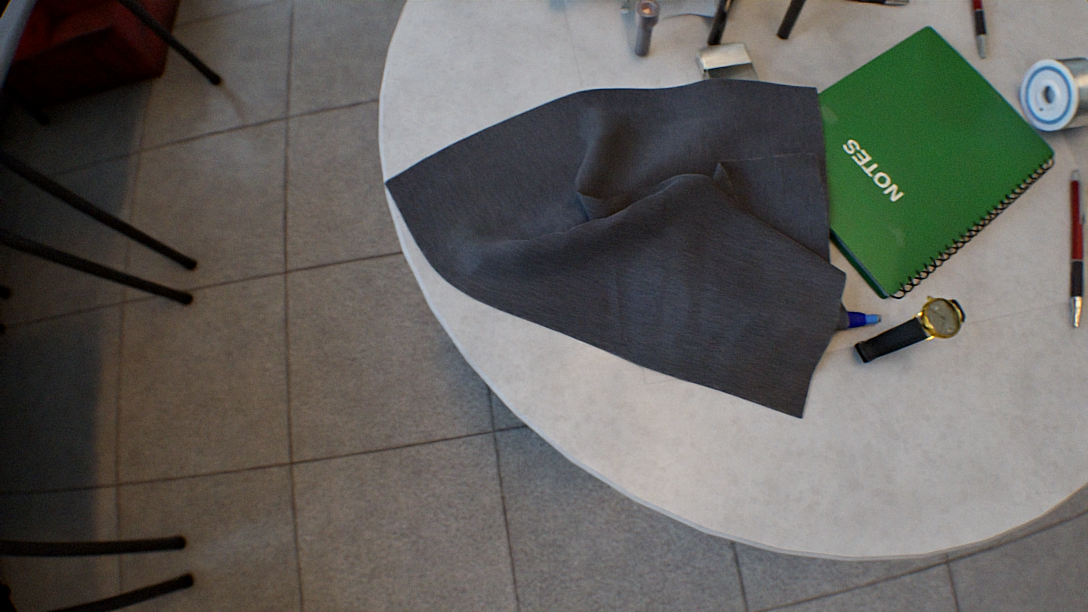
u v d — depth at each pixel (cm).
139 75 105.7
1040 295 35.9
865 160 37.9
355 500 82.3
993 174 37.5
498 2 44.4
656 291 35.6
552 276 36.5
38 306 93.0
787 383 34.4
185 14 112.9
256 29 110.4
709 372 34.8
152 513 81.8
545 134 40.3
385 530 80.9
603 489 82.0
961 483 32.4
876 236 36.2
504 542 80.1
